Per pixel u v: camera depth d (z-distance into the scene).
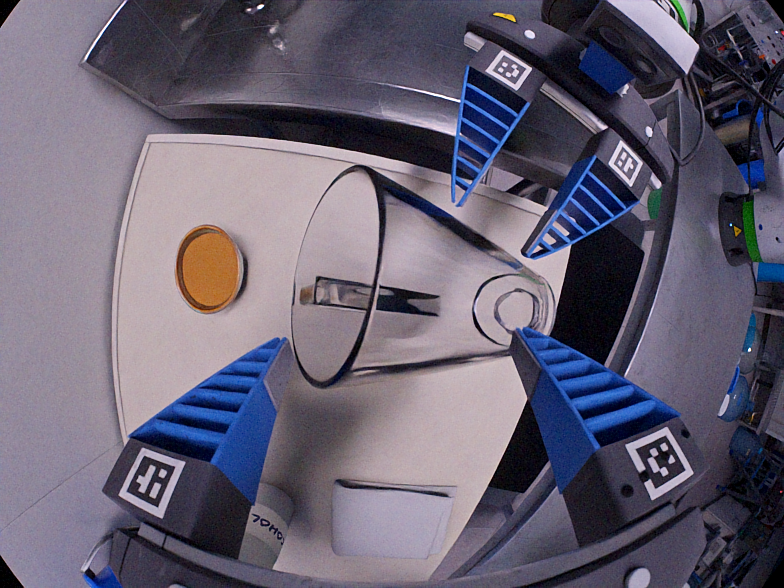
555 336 0.774
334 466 0.309
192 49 0.251
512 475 0.813
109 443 0.280
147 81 0.211
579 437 0.062
